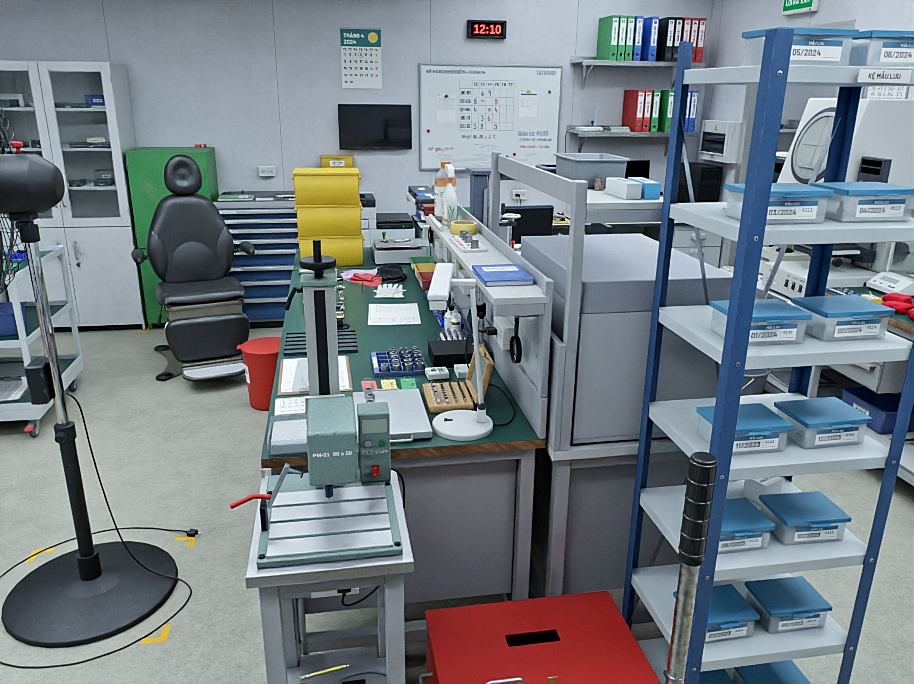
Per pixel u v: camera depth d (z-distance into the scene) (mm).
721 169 5699
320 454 1507
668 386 1968
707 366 1970
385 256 3914
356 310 3113
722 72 1474
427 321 2975
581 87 5820
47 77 4742
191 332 4340
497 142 5830
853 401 3616
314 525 1600
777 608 1829
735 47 5531
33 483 3277
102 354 4877
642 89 5911
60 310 4017
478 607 2002
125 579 2568
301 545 1529
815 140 3721
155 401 4153
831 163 1797
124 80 5129
